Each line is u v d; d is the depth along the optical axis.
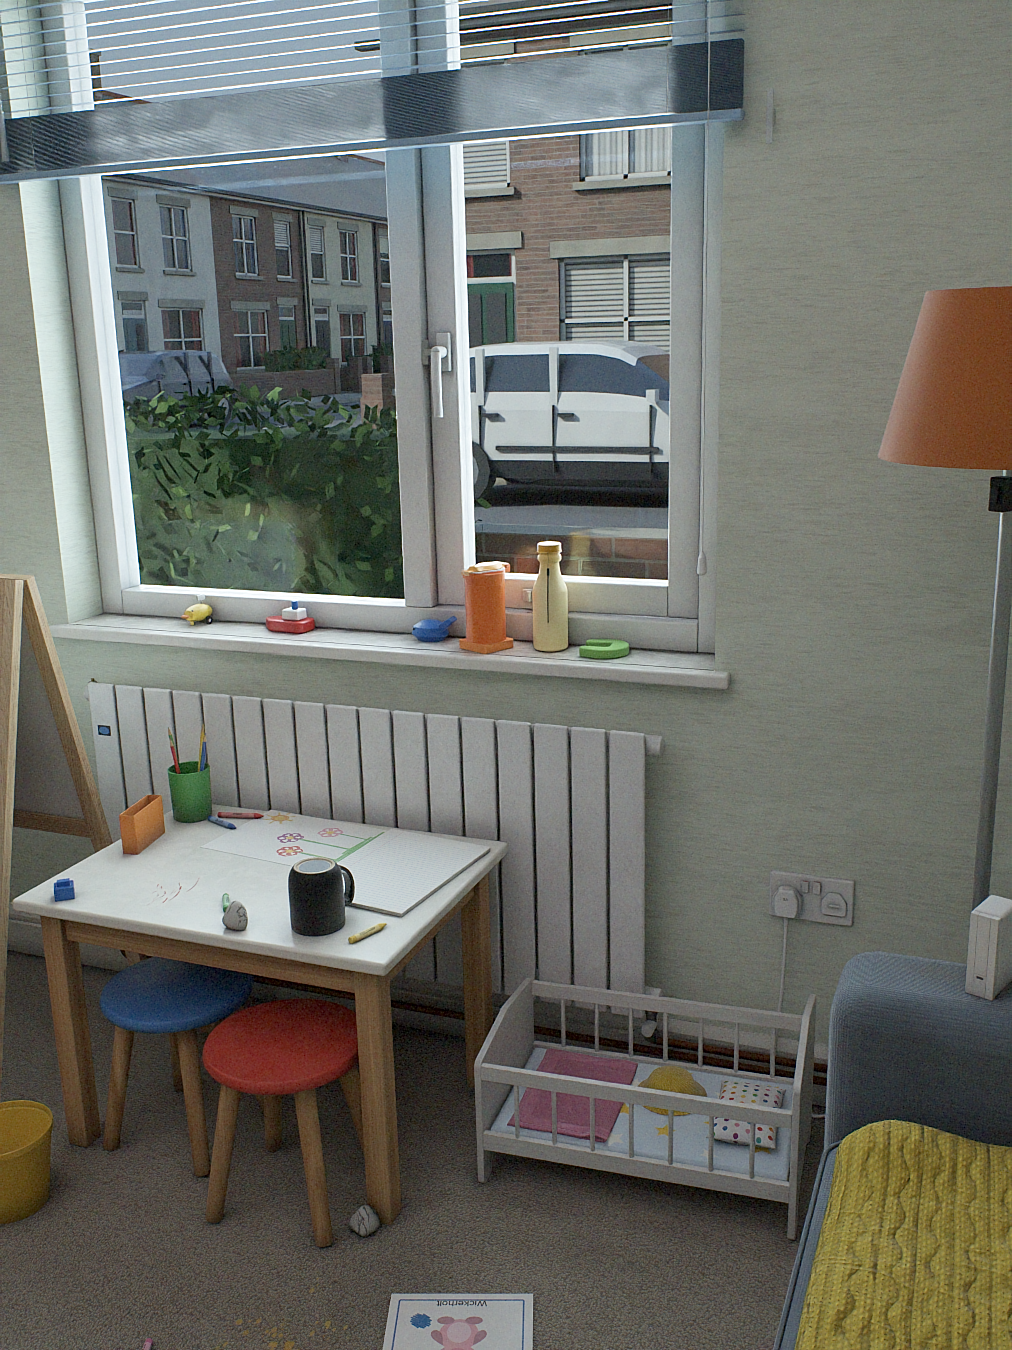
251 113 2.244
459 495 2.454
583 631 2.403
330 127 2.187
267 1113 2.184
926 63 1.867
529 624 2.441
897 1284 1.226
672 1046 2.356
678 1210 2.048
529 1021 2.330
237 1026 2.077
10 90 2.458
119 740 2.642
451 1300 1.862
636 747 2.210
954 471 1.988
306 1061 1.970
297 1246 1.988
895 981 1.544
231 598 2.681
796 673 2.159
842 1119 1.554
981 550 2.002
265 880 2.176
